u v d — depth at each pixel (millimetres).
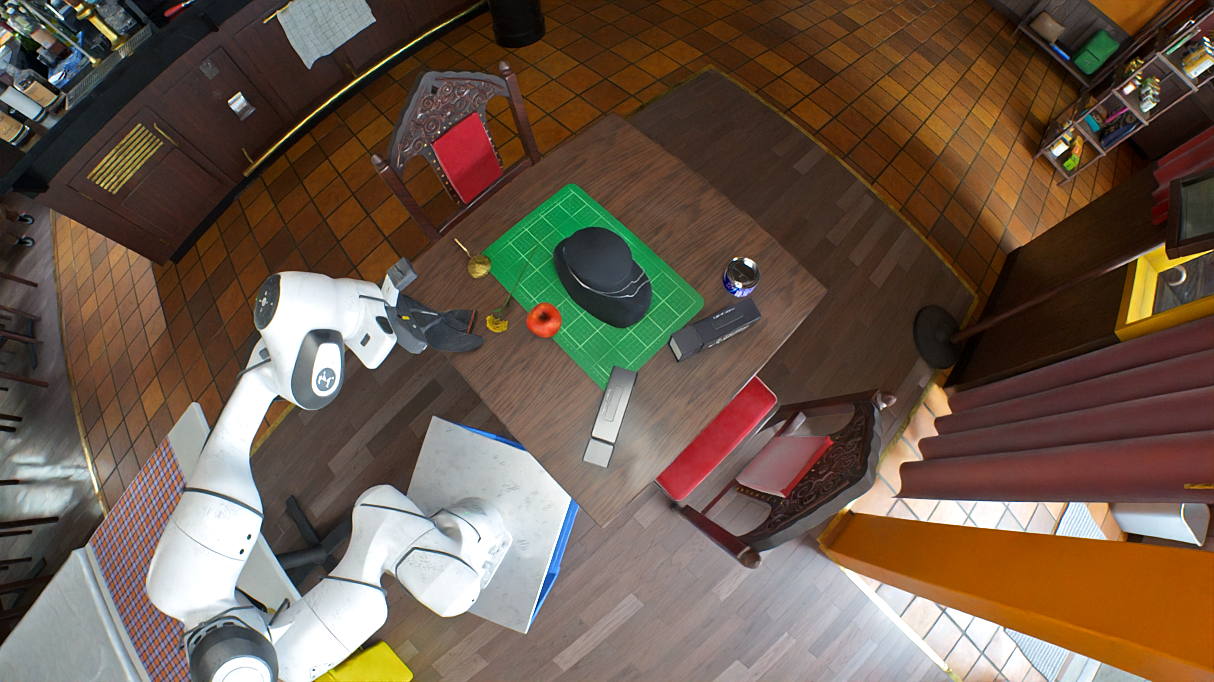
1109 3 1937
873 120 2102
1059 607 494
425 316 690
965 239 1908
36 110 797
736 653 1395
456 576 578
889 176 1988
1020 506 1527
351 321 519
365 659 1183
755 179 1939
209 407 1594
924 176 2008
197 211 1706
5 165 756
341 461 1561
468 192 1171
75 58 1168
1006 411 1158
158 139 1280
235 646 301
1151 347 674
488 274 975
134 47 894
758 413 1180
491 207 1023
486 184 1201
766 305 965
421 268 978
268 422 1590
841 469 672
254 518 389
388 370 1669
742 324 879
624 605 1450
